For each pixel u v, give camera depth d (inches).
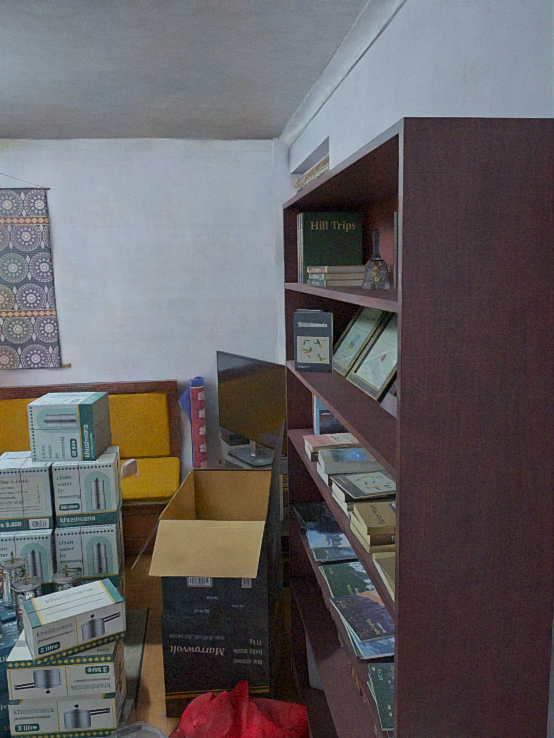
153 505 157.94
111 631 91.92
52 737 89.68
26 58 105.68
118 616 92.19
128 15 88.72
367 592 76.07
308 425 106.48
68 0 83.37
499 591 49.35
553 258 45.67
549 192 44.86
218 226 181.31
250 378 154.27
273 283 185.93
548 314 46.29
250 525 95.77
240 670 100.26
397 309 45.78
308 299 103.14
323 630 94.45
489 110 58.51
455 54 65.35
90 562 119.06
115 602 91.70
